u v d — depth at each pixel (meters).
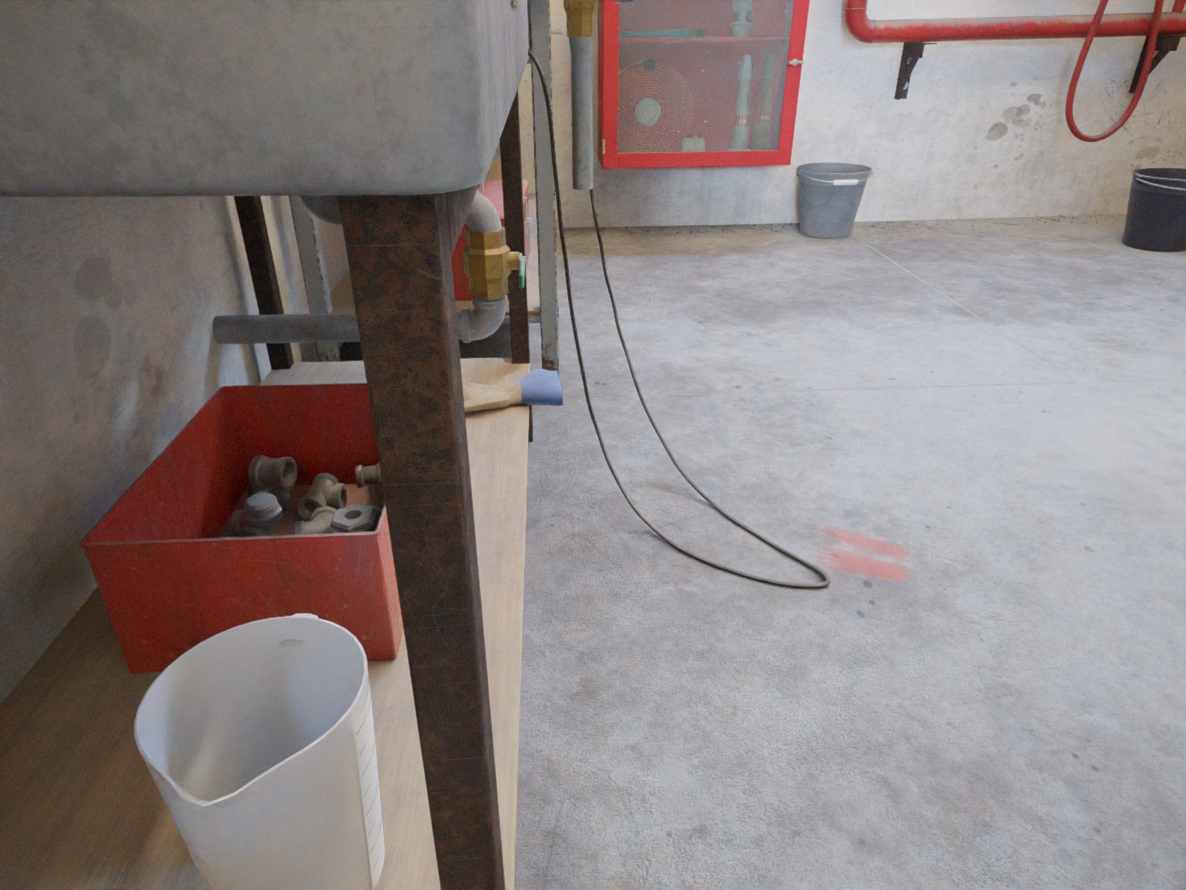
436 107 0.251
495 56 0.344
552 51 3.020
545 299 1.714
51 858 0.622
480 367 1.503
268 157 0.254
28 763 0.701
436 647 0.381
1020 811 0.849
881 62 3.103
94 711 0.752
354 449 1.084
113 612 0.757
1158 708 0.976
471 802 0.434
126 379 1.041
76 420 0.931
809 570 1.219
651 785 0.876
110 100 0.245
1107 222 3.305
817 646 1.070
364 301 0.298
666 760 0.905
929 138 3.246
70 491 0.916
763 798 0.861
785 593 1.170
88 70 0.241
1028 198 3.385
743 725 0.950
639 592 1.173
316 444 1.078
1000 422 1.670
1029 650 1.064
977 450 1.561
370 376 0.313
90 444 0.957
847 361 1.979
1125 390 1.810
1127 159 3.333
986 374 1.899
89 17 0.234
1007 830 0.829
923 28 2.905
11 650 0.814
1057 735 0.939
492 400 1.314
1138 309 2.313
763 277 2.649
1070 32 2.945
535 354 2.036
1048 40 3.103
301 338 1.319
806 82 3.121
